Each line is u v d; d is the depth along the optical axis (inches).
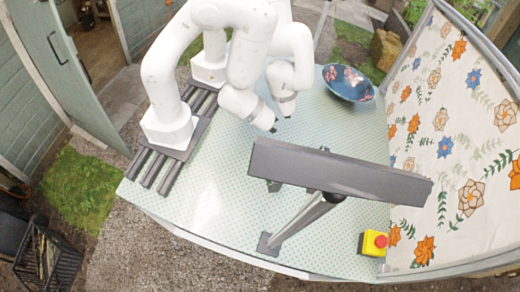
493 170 10.52
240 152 26.64
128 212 48.33
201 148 26.19
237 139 27.64
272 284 44.41
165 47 17.12
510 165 8.87
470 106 14.58
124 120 63.60
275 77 19.95
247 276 44.74
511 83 8.73
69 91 37.03
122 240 44.05
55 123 50.76
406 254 17.92
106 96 68.40
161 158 23.34
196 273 43.43
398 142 28.16
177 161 23.67
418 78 25.94
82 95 34.94
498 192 9.48
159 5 79.54
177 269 43.14
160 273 41.77
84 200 47.10
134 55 79.49
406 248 18.37
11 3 17.81
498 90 10.92
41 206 42.07
